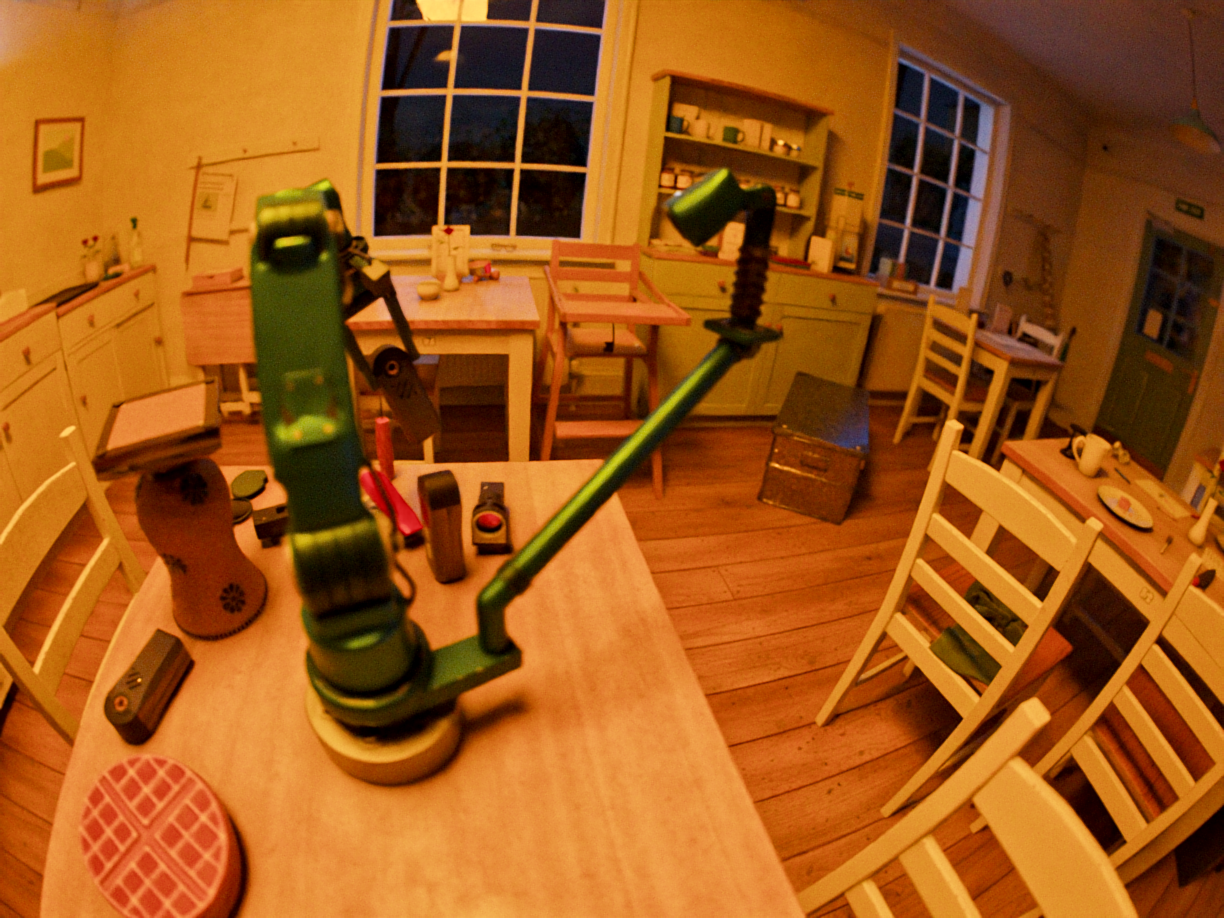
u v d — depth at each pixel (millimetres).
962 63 2478
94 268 1609
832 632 1582
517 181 2479
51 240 1319
